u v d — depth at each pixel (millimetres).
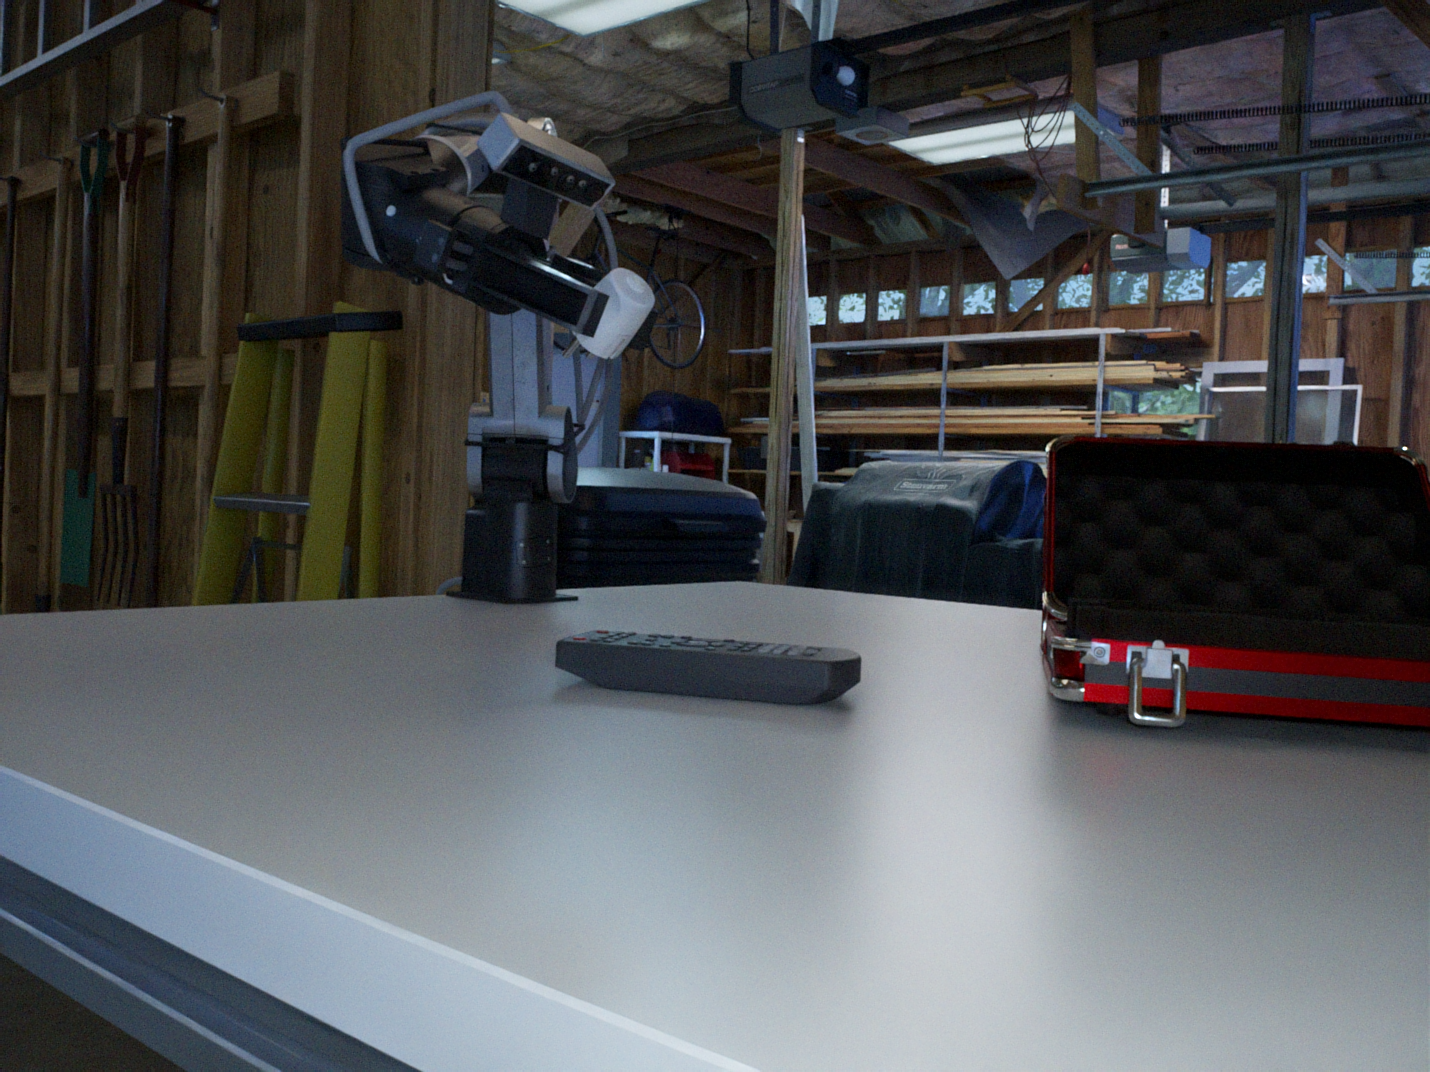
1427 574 809
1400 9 4282
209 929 351
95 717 533
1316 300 8221
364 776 452
